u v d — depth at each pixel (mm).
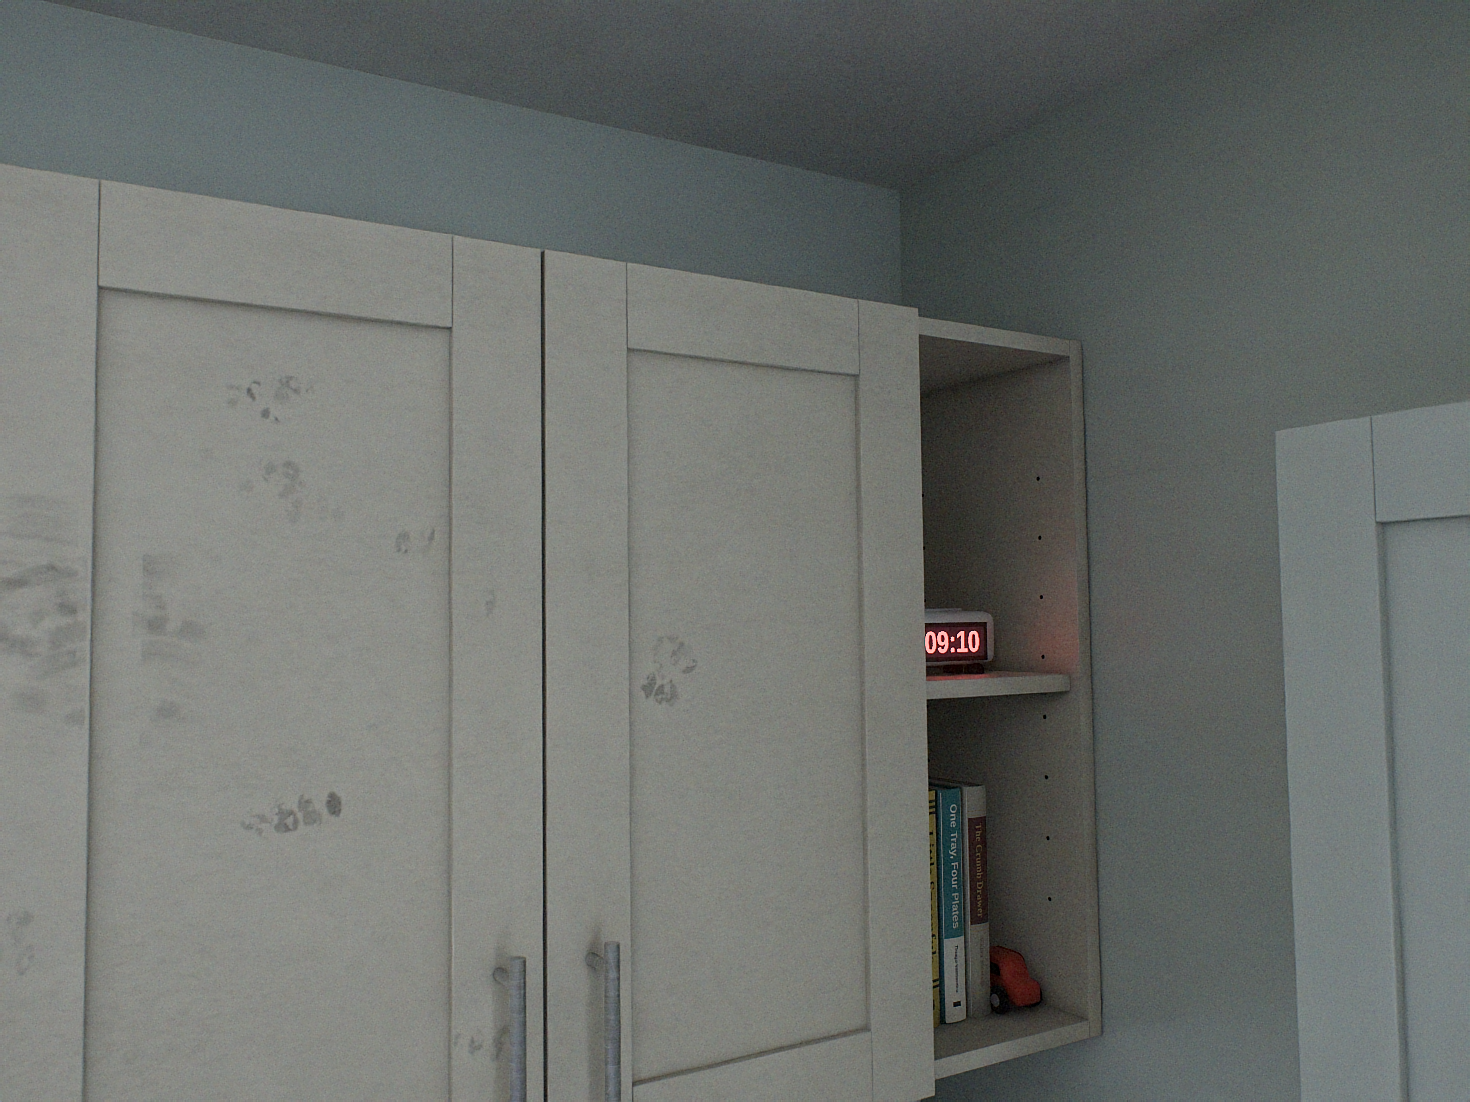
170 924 772
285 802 813
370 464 855
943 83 1237
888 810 1066
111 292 775
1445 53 955
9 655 728
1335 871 795
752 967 994
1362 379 1009
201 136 1113
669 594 973
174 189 1098
